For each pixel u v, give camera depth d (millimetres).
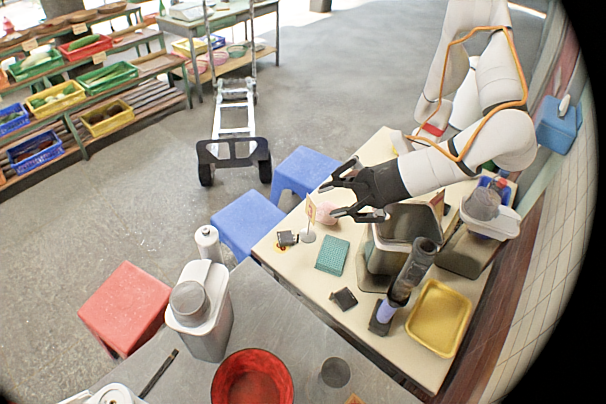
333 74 3480
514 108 413
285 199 2029
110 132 2495
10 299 1513
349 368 598
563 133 708
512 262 776
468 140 414
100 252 1759
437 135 911
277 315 765
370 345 693
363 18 5236
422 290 760
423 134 959
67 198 2116
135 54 4294
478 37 4483
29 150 2324
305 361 676
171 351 703
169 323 548
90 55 2389
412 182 476
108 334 970
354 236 940
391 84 3245
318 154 1662
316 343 706
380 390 614
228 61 3347
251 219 1337
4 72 2067
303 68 3640
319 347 698
